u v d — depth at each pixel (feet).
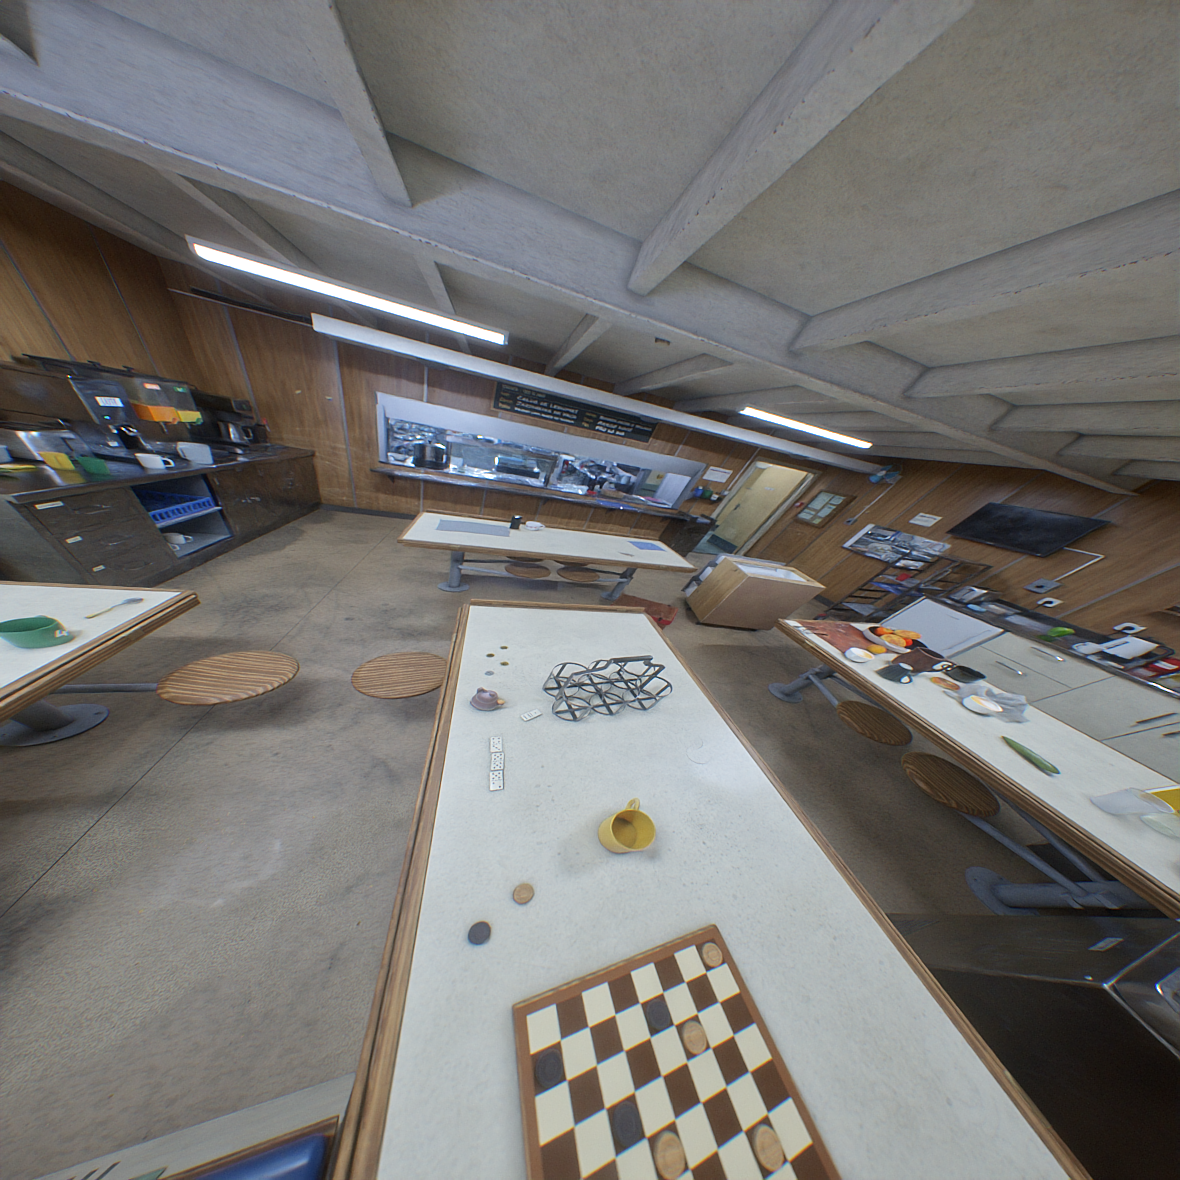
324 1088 1.999
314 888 2.971
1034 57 1.419
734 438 10.445
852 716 5.051
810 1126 1.284
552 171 2.586
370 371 9.268
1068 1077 1.736
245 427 8.638
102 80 2.223
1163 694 5.725
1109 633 7.444
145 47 2.164
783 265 3.114
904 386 4.753
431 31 1.805
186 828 3.177
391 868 3.203
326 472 11.167
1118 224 1.959
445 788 2.206
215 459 7.243
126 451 6.262
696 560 15.843
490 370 7.866
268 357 8.703
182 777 3.555
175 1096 2.019
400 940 1.544
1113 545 7.595
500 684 3.187
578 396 8.603
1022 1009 1.898
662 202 2.662
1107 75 1.427
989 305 2.505
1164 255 1.801
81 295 6.065
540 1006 1.424
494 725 2.742
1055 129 1.651
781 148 1.664
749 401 7.847
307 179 2.645
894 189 2.140
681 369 6.634
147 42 2.153
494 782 2.288
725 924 1.834
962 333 3.605
